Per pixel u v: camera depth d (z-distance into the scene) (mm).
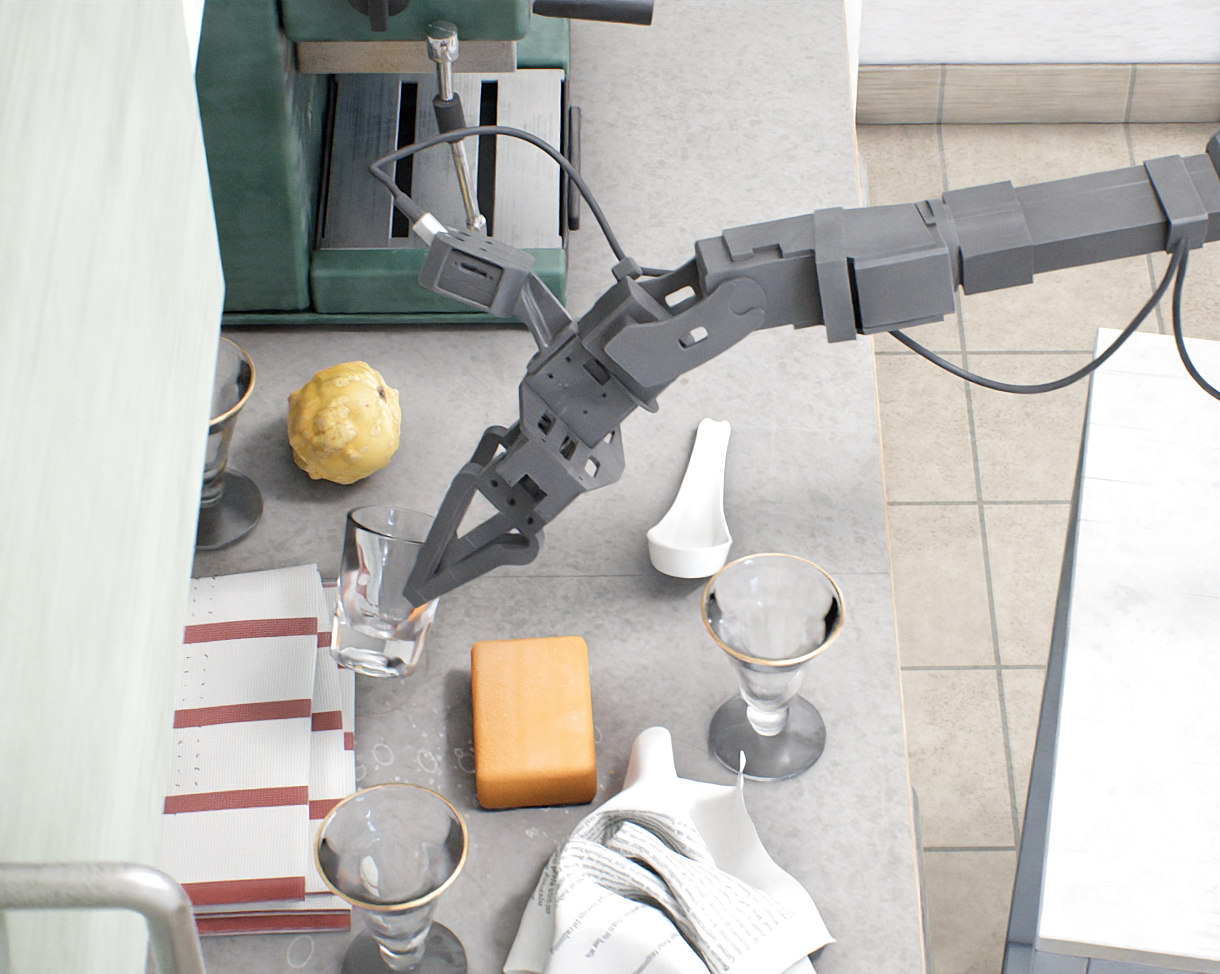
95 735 756
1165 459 1887
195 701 1574
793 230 1455
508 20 1611
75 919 727
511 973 1488
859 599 1654
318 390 1658
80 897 634
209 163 1679
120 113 801
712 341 1440
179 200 904
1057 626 2143
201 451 946
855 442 1731
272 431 1729
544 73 1869
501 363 1768
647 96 1926
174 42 897
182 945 649
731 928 1451
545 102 1851
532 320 1454
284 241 1724
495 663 1581
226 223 1713
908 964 1499
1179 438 1899
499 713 1560
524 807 1558
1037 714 2755
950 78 3237
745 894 1463
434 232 1454
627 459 1720
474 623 1638
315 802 1537
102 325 771
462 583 1461
